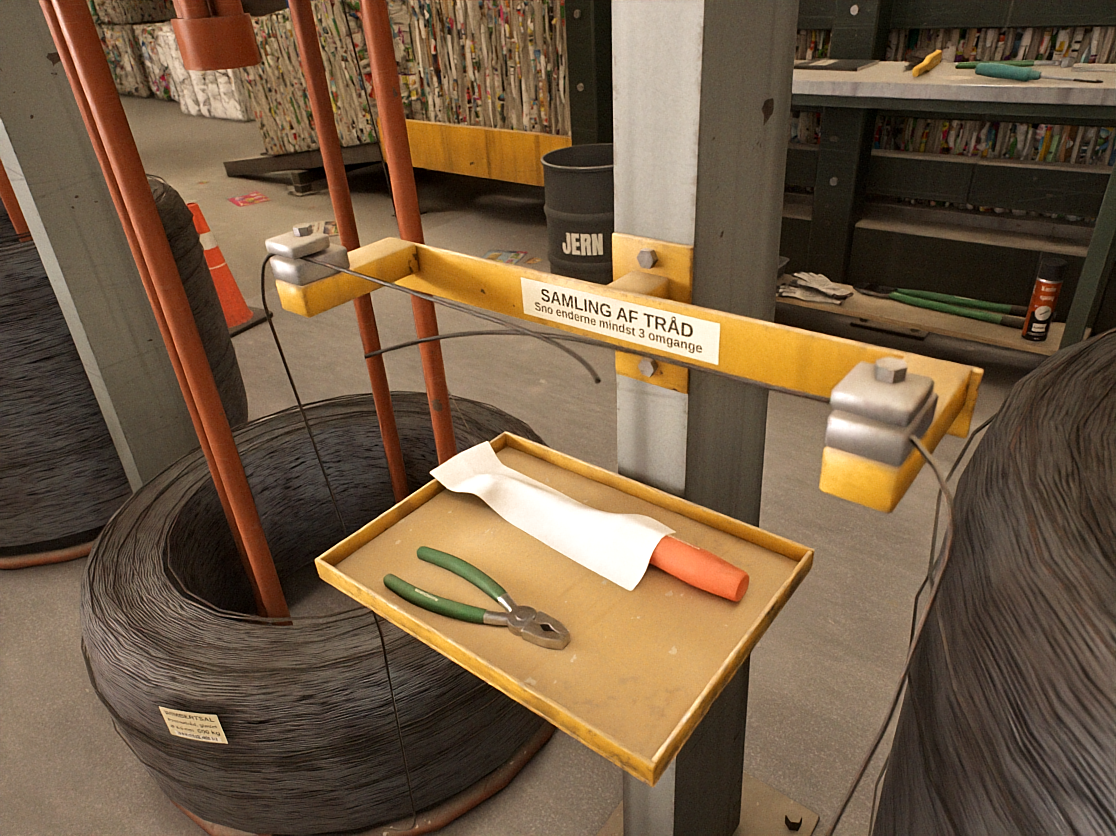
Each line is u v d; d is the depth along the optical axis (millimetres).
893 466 411
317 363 2947
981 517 547
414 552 742
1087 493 523
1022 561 487
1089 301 2120
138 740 1236
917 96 2130
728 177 672
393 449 1677
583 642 634
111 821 1410
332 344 3085
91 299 1634
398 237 4212
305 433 1723
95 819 1416
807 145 2918
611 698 586
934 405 432
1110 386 628
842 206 2767
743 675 1111
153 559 1383
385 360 2935
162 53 8552
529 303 717
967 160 2593
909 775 642
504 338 3039
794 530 1964
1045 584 467
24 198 1532
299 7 1253
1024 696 447
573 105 3273
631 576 691
